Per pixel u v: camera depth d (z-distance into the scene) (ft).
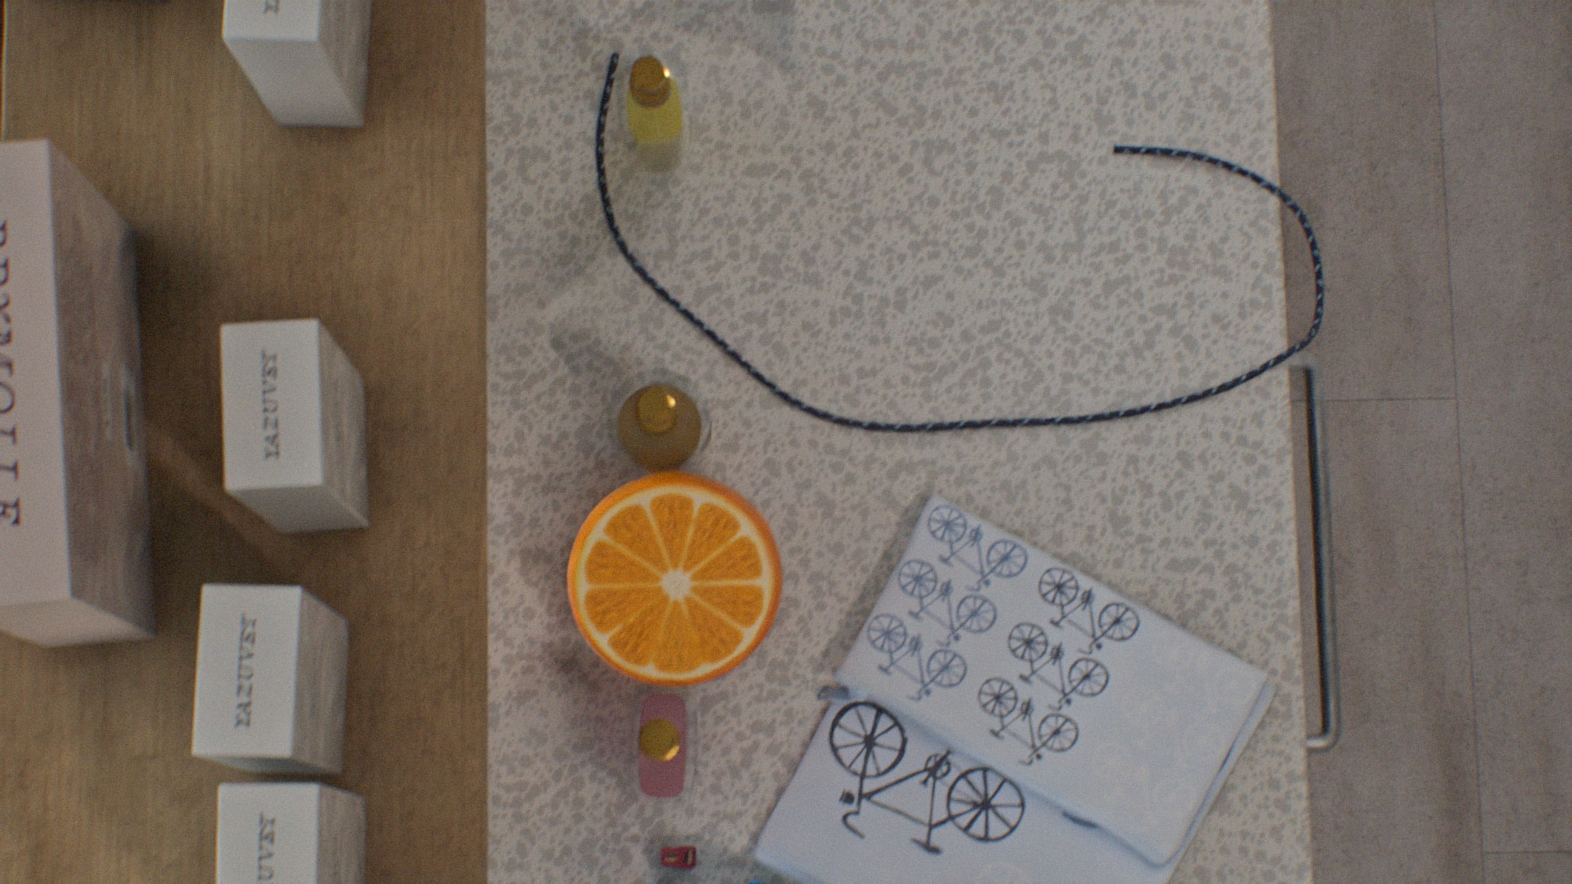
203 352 3.885
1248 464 4.588
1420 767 7.447
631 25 4.710
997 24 4.707
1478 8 7.769
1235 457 4.590
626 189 4.667
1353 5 7.773
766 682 4.538
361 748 3.799
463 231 3.909
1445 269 7.656
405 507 3.850
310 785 3.406
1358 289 7.648
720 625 4.345
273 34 3.553
